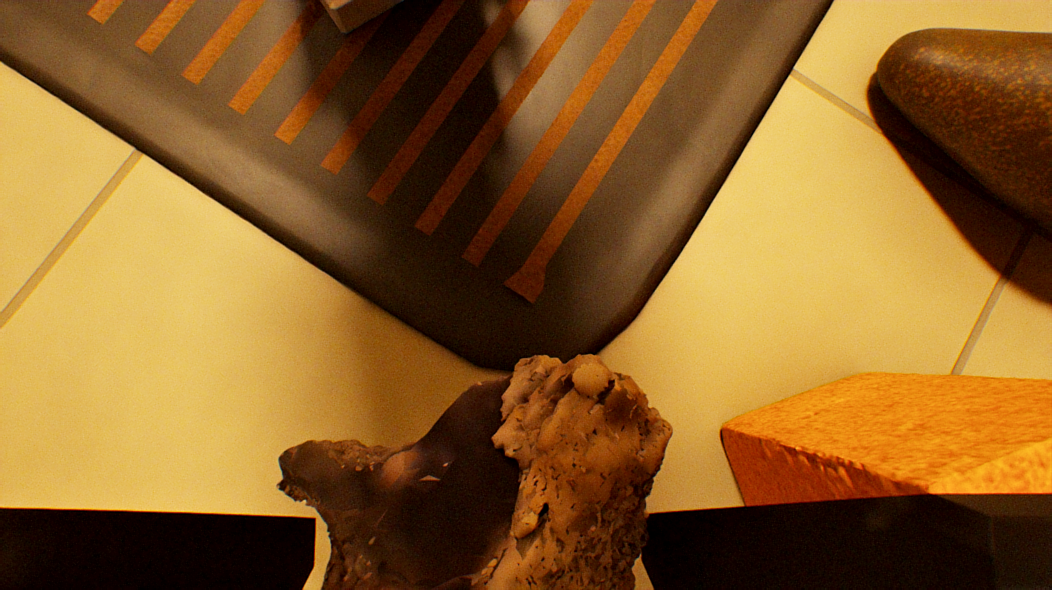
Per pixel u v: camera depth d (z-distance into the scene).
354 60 0.204
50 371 0.187
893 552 0.055
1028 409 0.122
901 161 0.218
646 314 0.203
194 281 0.194
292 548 0.100
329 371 0.193
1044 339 0.213
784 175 0.214
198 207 0.197
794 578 0.068
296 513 0.186
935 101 0.193
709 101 0.214
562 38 0.211
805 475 0.146
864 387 0.182
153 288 0.192
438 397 0.194
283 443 0.189
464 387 0.196
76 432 0.185
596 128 0.207
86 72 0.198
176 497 0.184
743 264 0.208
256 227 0.198
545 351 0.196
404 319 0.195
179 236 0.195
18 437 0.184
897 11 0.226
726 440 0.194
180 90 0.199
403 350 0.196
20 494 0.181
